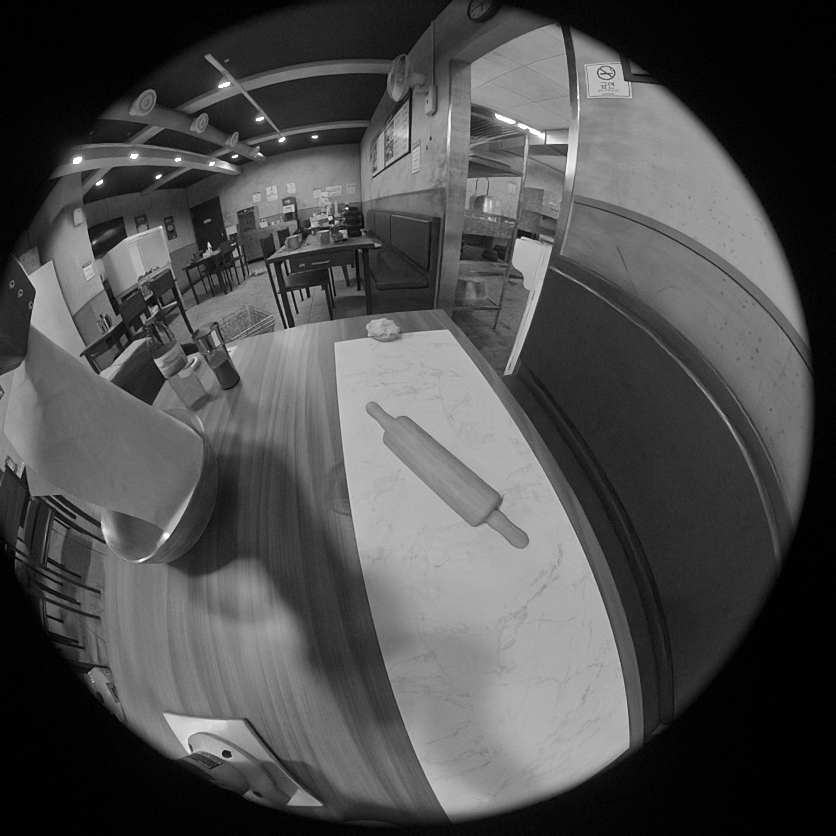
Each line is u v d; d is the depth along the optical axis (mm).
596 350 432
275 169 3244
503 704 83
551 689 81
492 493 200
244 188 3324
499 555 194
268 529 209
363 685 109
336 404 331
